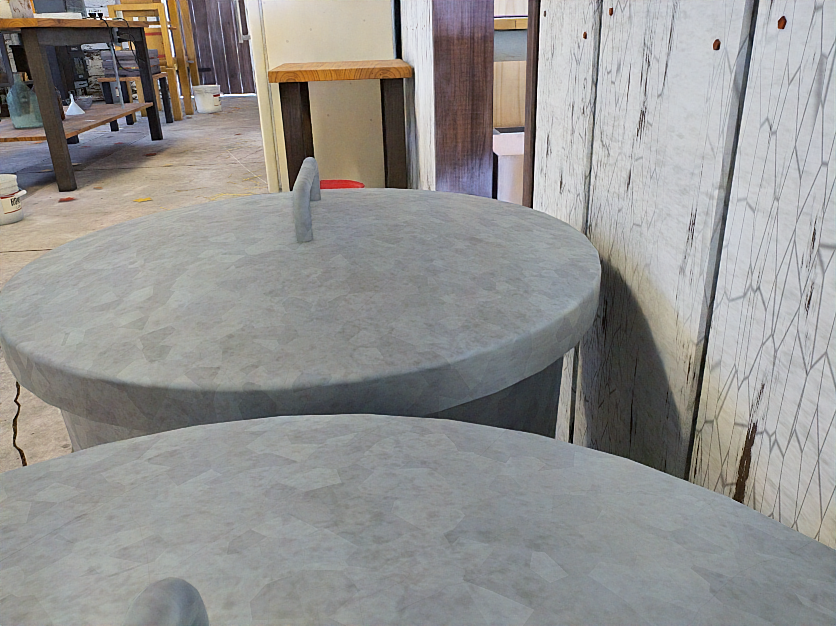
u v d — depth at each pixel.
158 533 0.215
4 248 2.654
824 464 0.310
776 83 0.329
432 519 0.220
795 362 0.327
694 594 0.194
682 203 0.434
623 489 0.250
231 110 7.036
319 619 0.174
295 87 2.460
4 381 1.625
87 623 0.175
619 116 0.532
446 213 0.554
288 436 0.289
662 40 0.449
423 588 0.184
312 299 0.408
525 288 0.439
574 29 0.626
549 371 0.480
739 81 0.365
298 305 0.403
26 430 1.419
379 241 0.479
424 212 0.550
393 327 0.386
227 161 4.284
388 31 3.002
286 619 0.174
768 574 0.207
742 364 0.374
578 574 0.196
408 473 0.252
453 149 1.890
